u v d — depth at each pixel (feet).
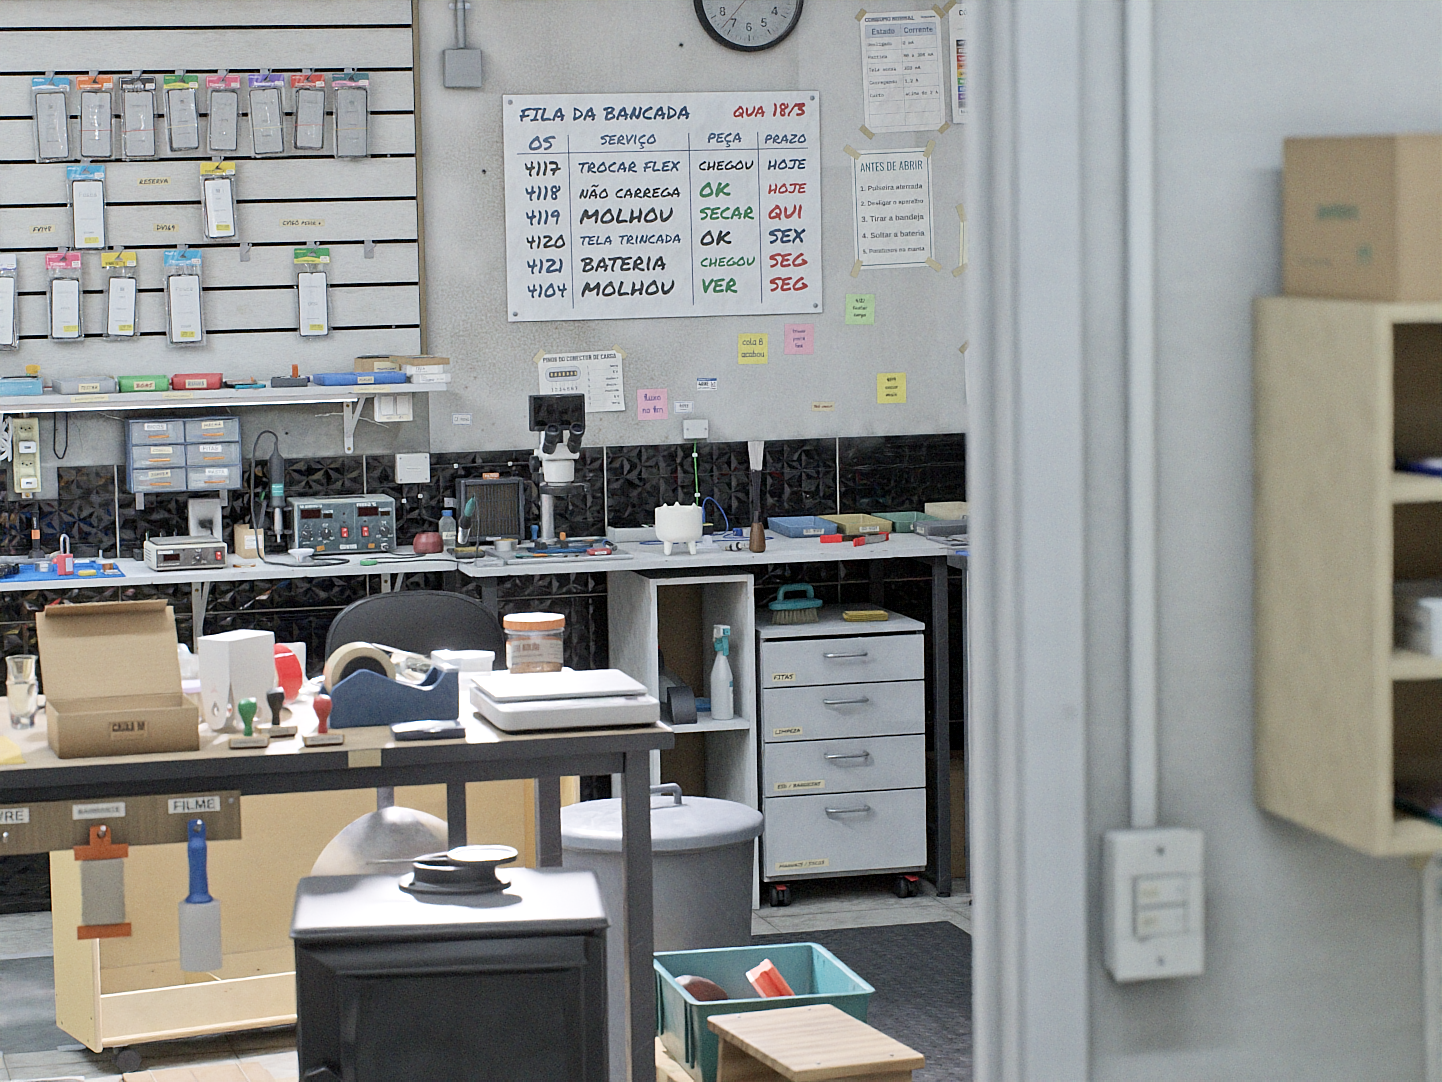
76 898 23.650
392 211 29.006
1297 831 10.052
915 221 30.177
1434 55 9.940
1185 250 9.809
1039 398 9.699
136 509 28.737
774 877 28.486
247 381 28.072
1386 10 9.892
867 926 27.760
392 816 19.864
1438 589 9.648
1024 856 9.830
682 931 21.785
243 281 28.758
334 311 28.963
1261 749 9.937
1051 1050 9.880
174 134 28.421
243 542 28.492
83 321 28.470
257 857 24.785
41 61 28.203
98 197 28.378
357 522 28.636
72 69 28.269
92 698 18.319
